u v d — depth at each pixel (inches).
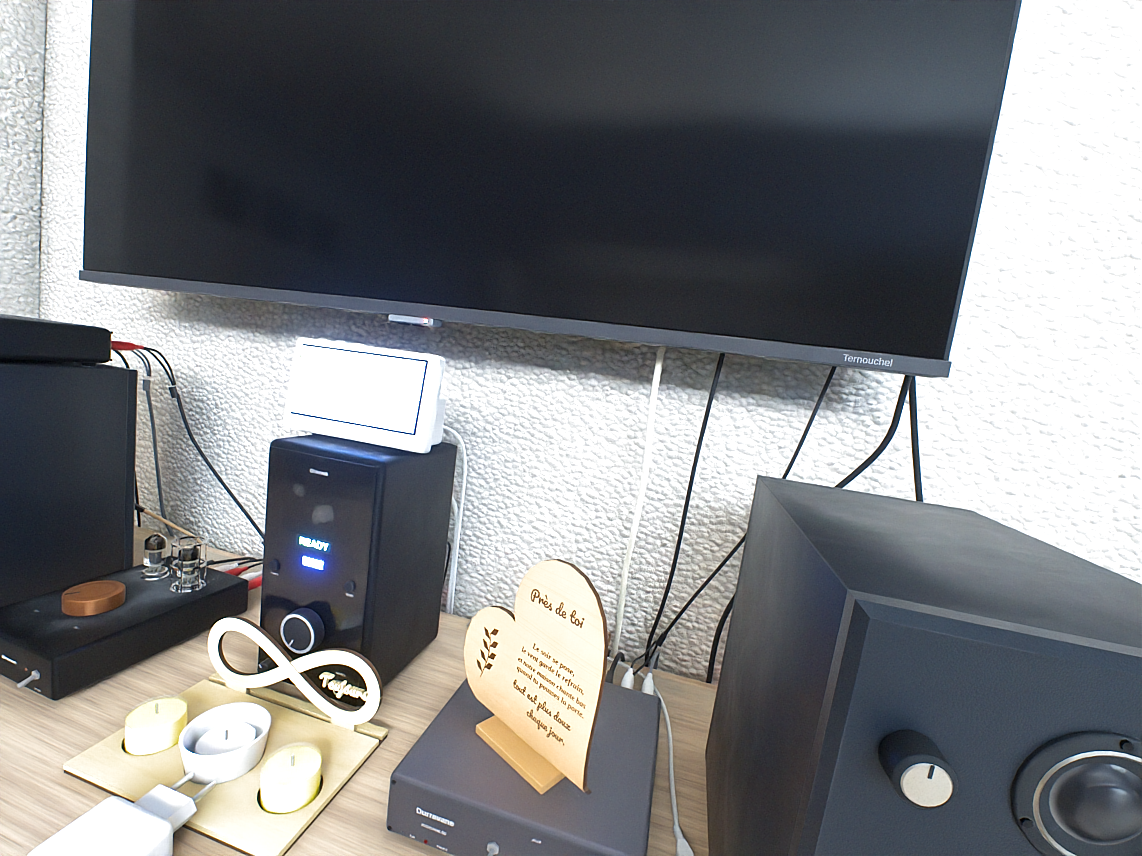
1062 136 17.44
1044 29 17.29
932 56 14.38
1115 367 17.62
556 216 17.65
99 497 21.51
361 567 15.98
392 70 18.79
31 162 29.85
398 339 24.97
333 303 20.29
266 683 16.25
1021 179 17.87
